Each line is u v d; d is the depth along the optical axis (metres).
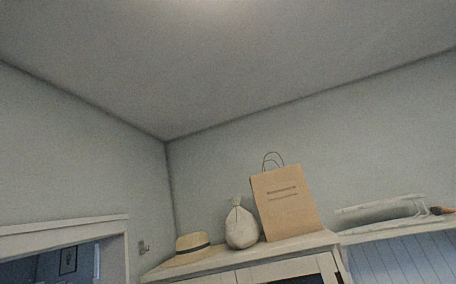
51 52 0.620
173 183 1.343
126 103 0.928
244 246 0.836
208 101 1.075
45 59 0.638
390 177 1.056
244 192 1.215
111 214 0.810
